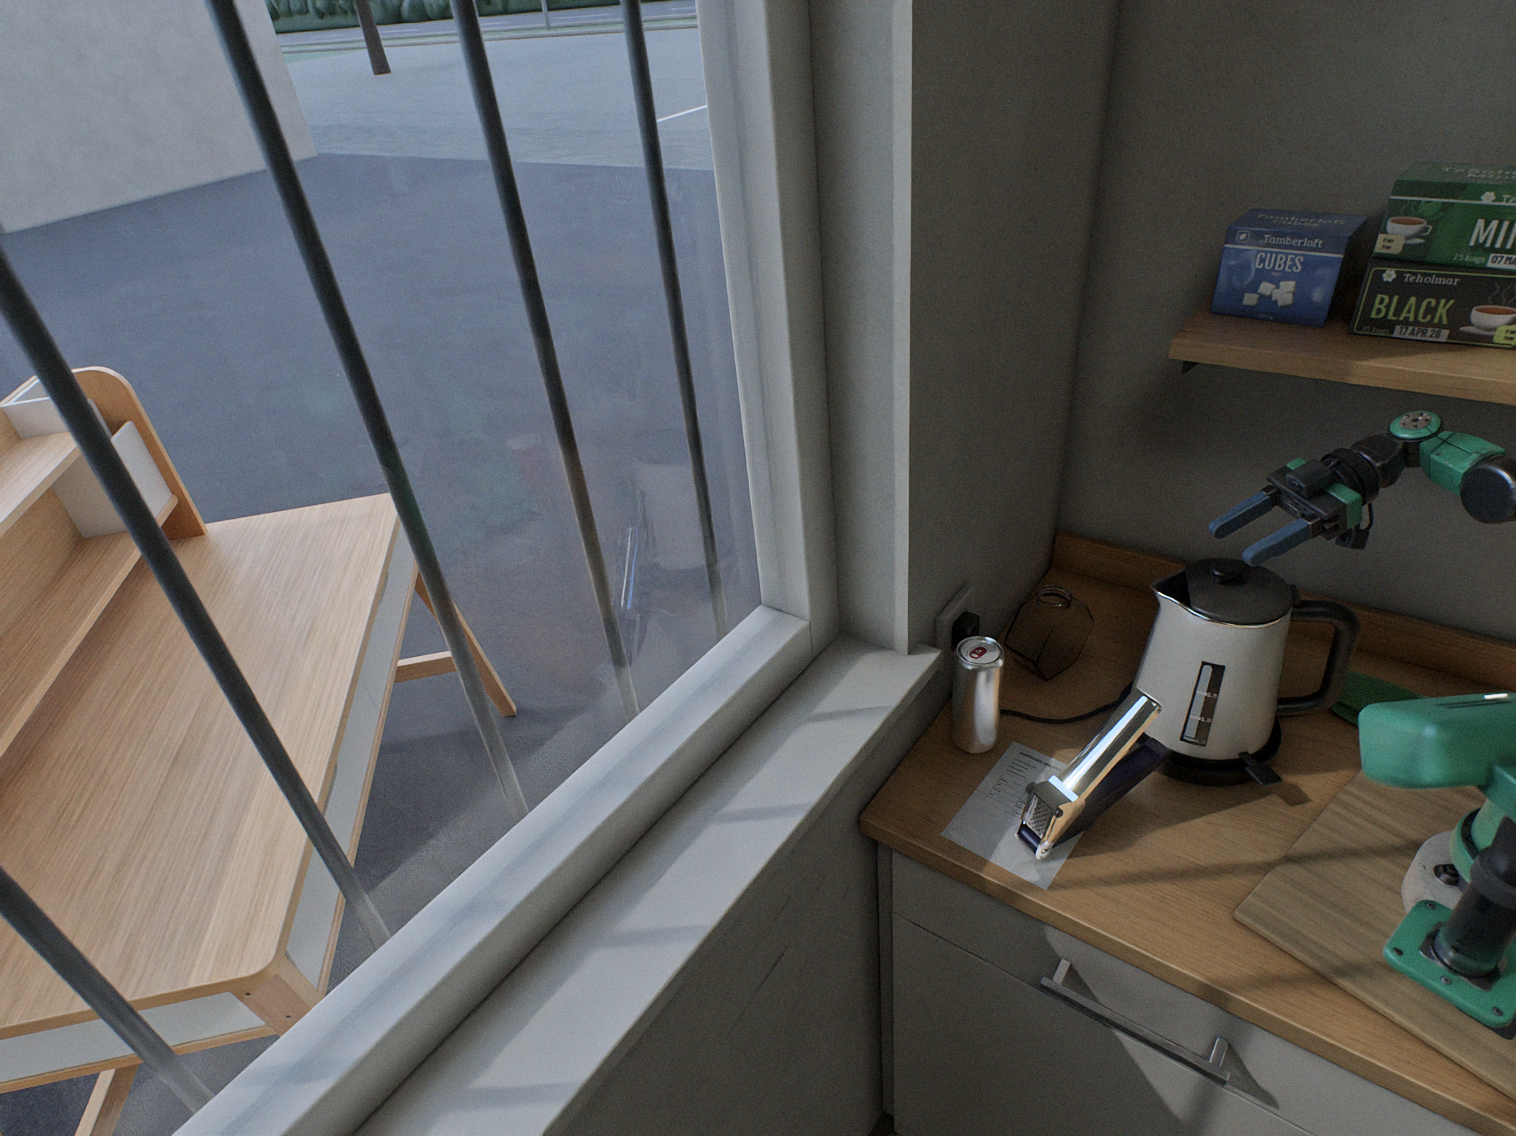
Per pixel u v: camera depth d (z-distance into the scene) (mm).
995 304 956
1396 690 1095
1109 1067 1051
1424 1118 806
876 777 1075
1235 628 941
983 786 1070
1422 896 850
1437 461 792
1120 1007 981
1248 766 1003
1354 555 1152
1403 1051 785
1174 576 1017
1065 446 1304
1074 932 929
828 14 713
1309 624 1213
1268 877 923
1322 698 1019
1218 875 942
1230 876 940
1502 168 816
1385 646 1168
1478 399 804
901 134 728
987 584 1200
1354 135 934
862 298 830
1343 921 876
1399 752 496
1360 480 818
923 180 761
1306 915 885
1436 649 1133
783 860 929
